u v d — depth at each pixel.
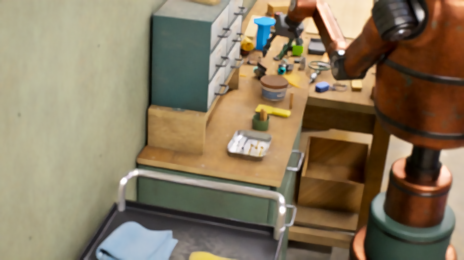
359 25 3.455
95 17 1.632
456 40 1.872
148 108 2.169
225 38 2.221
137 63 1.996
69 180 1.623
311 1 2.475
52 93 1.461
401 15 1.850
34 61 1.355
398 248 2.249
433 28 1.879
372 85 2.688
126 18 1.845
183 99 2.115
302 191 3.154
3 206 1.309
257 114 2.338
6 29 1.223
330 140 3.458
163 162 2.094
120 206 1.846
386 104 2.075
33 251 1.472
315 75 2.810
